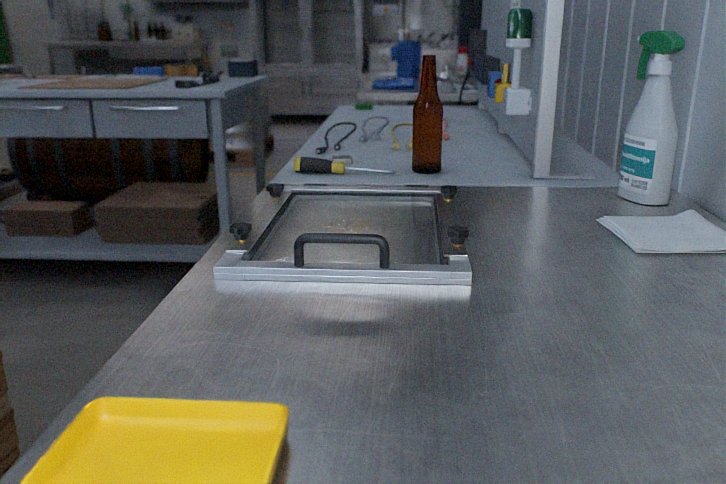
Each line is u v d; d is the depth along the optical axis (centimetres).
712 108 108.0
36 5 821.6
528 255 83.1
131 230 278.2
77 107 250.0
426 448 45.5
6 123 254.2
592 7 181.6
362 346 59.9
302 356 58.2
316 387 53.2
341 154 148.1
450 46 529.3
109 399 47.9
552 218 98.7
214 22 812.2
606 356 57.9
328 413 49.6
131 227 279.2
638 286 73.1
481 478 42.5
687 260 81.0
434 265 75.4
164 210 274.0
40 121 252.9
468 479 42.4
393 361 57.2
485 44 204.2
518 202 107.6
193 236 277.9
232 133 511.0
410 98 314.5
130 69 838.6
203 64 821.8
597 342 60.4
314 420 48.8
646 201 105.0
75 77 302.9
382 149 153.7
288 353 58.7
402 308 67.9
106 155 341.9
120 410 48.0
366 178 125.0
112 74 842.4
